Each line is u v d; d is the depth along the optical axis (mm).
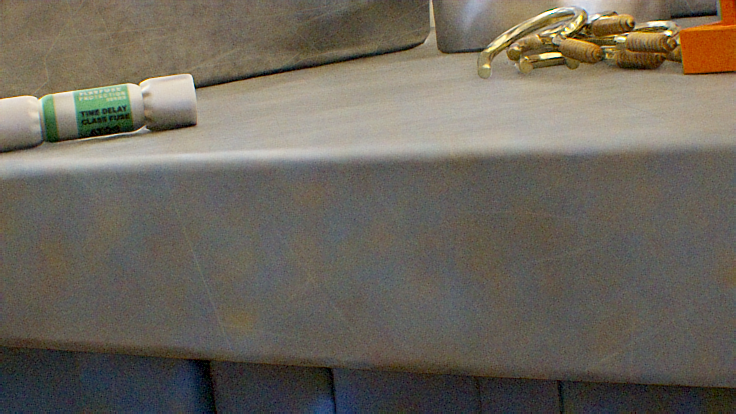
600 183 292
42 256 384
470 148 308
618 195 290
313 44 654
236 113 455
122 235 366
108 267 371
